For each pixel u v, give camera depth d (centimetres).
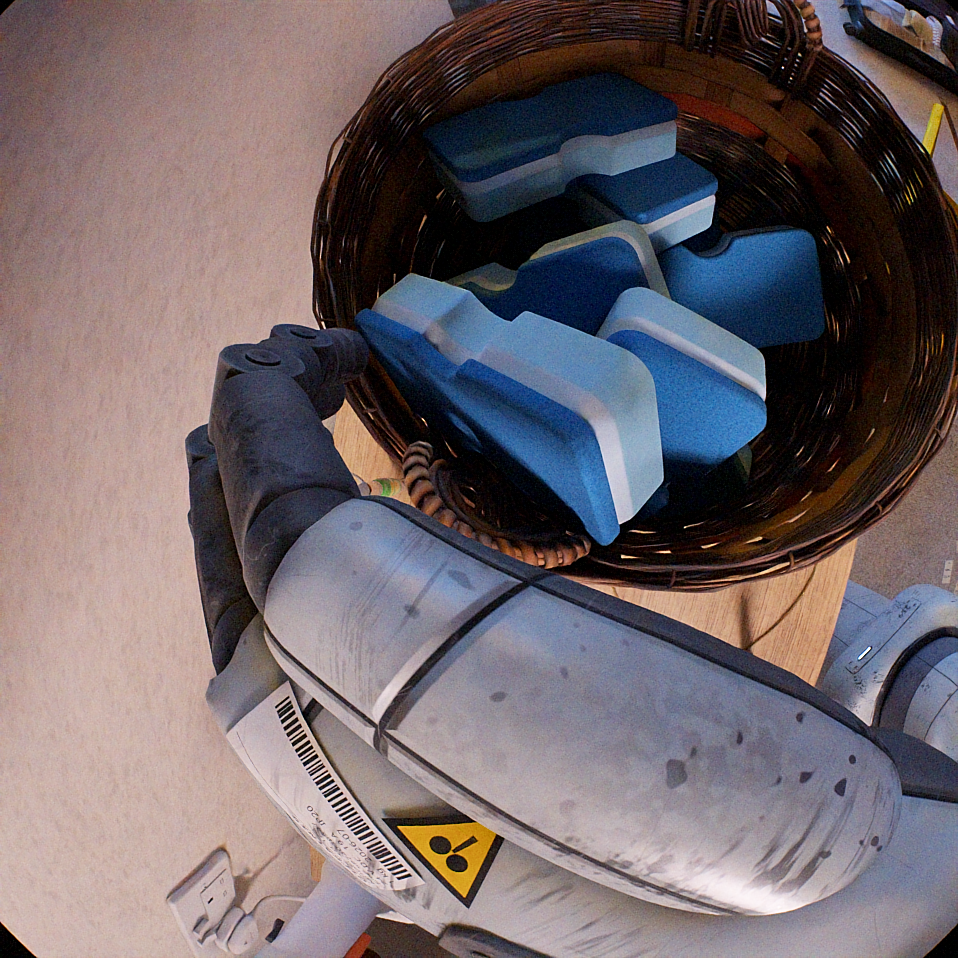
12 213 11.0
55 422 16.3
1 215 10.5
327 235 20.2
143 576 23.3
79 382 17.4
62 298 15.2
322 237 19.9
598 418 13.3
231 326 27.7
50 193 12.5
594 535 17.4
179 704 26.4
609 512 15.9
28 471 15.1
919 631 33.6
